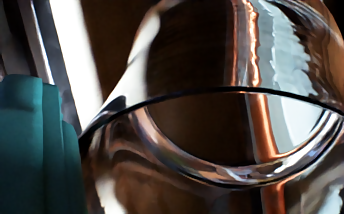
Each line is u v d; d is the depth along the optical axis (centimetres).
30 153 8.4
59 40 34.3
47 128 9.6
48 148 8.9
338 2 36.1
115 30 39.2
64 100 34.8
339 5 36.3
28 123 9.3
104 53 38.3
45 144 9.0
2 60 33.7
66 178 8.2
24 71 34.7
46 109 10.3
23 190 7.3
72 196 7.8
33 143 8.7
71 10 35.2
